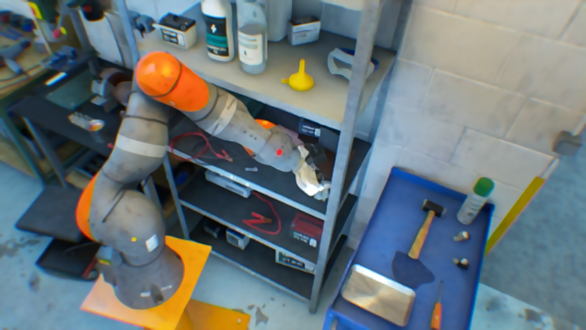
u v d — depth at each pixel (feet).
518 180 5.235
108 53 7.655
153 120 3.602
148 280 4.156
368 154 5.913
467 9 4.171
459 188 5.786
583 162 10.101
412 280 4.860
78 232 6.647
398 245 5.187
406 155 5.849
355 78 3.453
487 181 4.981
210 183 6.968
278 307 7.237
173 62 3.394
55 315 6.976
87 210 3.572
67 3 6.057
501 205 5.633
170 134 5.903
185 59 4.510
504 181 5.347
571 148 4.438
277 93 4.158
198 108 3.625
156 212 3.713
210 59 4.531
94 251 7.412
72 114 6.495
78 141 6.267
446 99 4.959
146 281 4.151
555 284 7.775
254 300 7.307
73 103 6.701
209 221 7.605
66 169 8.599
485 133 5.033
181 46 4.643
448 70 4.720
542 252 8.254
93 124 6.238
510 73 4.391
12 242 7.905
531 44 4.104
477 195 5.027
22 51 7.363
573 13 3.773
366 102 4.118
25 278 7.411
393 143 5.838
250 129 3.922
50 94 6.836
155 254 3.912
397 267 4.967
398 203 5.655
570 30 3.864
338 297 4.675
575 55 3.982
